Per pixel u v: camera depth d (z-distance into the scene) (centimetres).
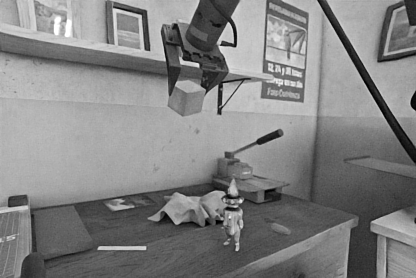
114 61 75.2
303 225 69.5
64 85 76.4
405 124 119.4
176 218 68.0
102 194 86.1
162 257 51.3
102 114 83.6
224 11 37.8
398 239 73.3
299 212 79.4
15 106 70.0
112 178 87.5
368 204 132.5
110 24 78.8
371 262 132.6
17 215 61.6
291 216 75.9
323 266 70.6
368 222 132.7
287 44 133.0
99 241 56.9
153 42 91.4
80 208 76.4
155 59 71.2
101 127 83.8
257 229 66.1
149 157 94.6
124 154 89.1
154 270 46.8
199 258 51.5
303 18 138.9
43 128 74.3
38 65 72.1
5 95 68.6
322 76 151.7
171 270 47.0
